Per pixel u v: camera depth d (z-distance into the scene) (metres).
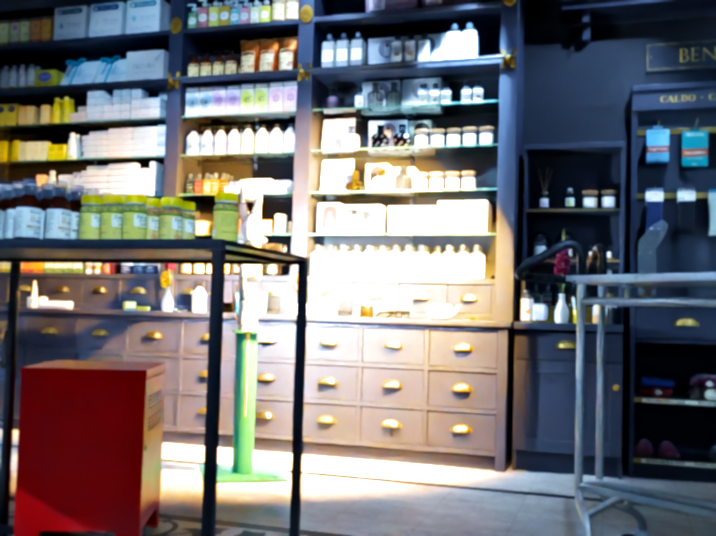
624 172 4.450
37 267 5.435
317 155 4.995
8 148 5.606
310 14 4.902
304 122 4.884
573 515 3.326
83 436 2.603
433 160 4.954
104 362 2.942
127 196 2.185
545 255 2.642
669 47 4.609
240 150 5.100
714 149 4.496
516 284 4.608
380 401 4.436
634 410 4.550
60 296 5.349
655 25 4.647
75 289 5.317
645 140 4.608
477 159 4.873
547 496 3.671
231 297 4.972
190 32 5.159
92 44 5.446
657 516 3.351
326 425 4.521
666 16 4.604
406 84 4.891
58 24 5.498
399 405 4.398
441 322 4.331
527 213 4.637
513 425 4.270
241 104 5.066
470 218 4.591
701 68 4.552
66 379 2.607
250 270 3.969
